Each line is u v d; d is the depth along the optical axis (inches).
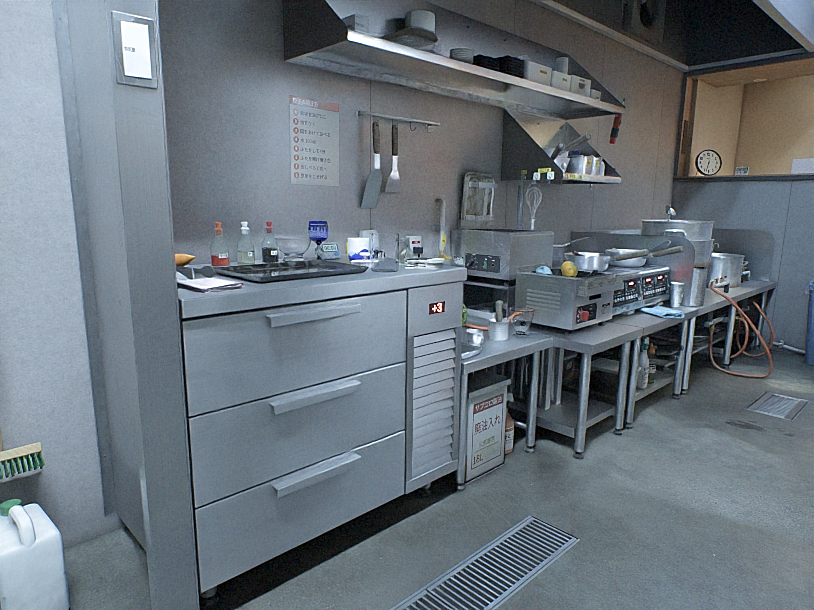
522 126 109.89
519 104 107.63
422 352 65.00
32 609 49.91
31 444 55.04
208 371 46.37
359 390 57.24
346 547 62.98
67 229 57.77
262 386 50.24
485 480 78.63
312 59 74.91
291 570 58.94
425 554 61.88
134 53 38.17
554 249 107.50
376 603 54.21
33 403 57.93
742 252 155.00
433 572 58.87
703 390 118.26
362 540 64.32
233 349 47.68
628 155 143.60
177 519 45.83
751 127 191.17
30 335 56.85
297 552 61.98
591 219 134.93
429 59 71.48
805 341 147.26
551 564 60.39
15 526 51.47
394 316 60.63
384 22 82.41
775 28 143.47
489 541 64.39
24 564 48.92
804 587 57.17
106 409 62.76
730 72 153.89
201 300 44.55
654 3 140.38
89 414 61.89
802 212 144.25
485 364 73.16
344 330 55.98
